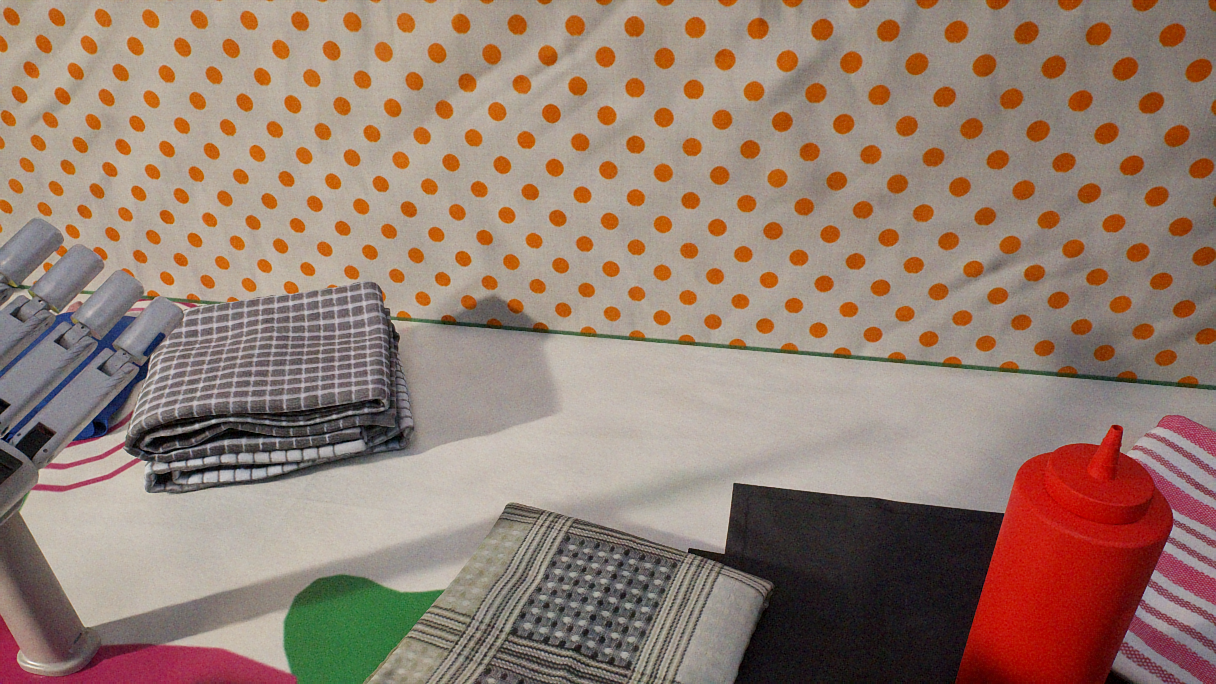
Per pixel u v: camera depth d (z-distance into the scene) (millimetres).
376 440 609
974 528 540
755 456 606
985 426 627
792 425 635
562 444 624
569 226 695
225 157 727
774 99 609
